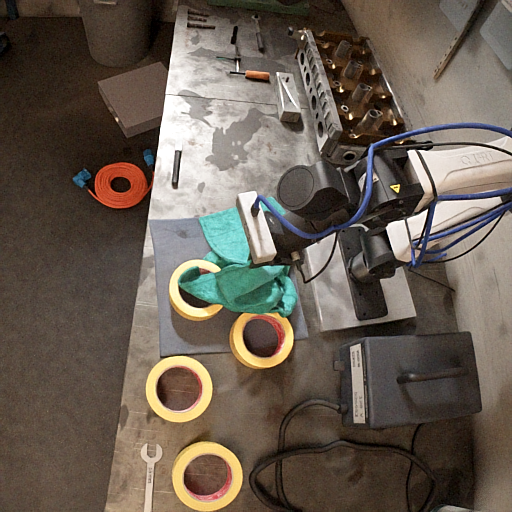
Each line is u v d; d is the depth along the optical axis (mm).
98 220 1718
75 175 1880
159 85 2174
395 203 361
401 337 482
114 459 475
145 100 2095
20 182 1854
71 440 1126
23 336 1374
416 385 430
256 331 604
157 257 699
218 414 519
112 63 2393
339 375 544
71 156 1958
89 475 1046
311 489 426
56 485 1016
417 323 586
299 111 890
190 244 716
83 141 2022
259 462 464
